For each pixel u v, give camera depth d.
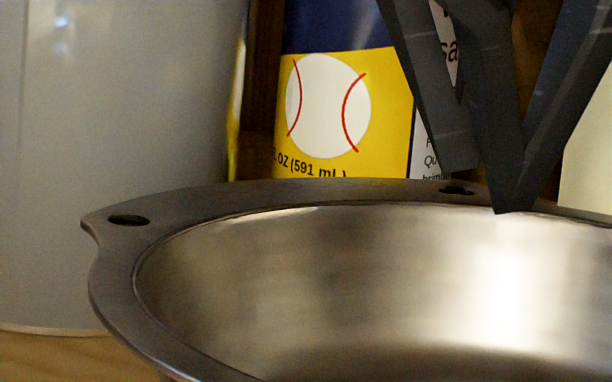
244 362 0.533
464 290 0.572
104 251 0.487
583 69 0.421
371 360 0.561
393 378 0.555
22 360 0.545
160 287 0.496
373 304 0.565
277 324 0.546
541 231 0.572
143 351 0.412
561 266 0.569
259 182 0.578
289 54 0.684
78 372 0.539
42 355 0.551
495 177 0.437
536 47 0.935
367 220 0.567
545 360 0.565
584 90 0.426
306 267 0.556
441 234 0.573
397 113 0.670
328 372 0.551
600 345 0.560
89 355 0.555
